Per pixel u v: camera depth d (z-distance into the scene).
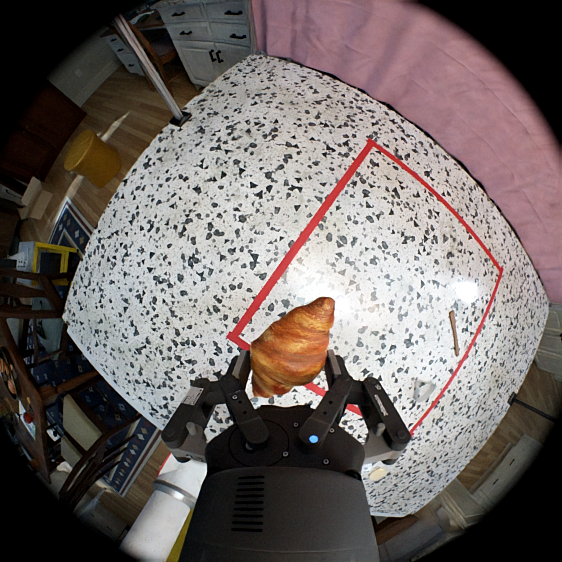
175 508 0.222
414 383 0.486
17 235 1.273
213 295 0.499
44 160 1.132
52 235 1.266
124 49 0.768
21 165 0.866
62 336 0.821
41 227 1.279
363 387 0.125
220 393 0.131
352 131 0.496
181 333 0.500
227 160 0.502
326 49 0.397
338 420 0.112
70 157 0.862
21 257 0.745
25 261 0.761
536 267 0.458
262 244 0.498
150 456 1.226
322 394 0.491
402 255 0.490
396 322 0.489
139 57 0.225
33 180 1.052
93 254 0.509
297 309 0.158
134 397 0.503
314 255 0.495
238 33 0.566
